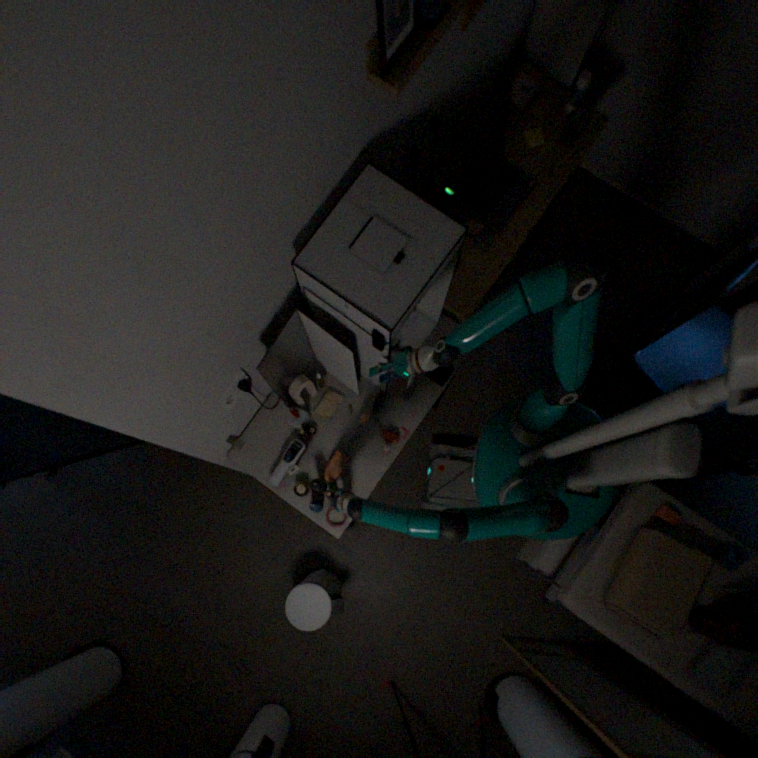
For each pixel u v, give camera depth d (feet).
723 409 5.374
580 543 6.089
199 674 6.242
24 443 5.632
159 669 6.267
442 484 5.639
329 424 3.953
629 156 5.966
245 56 1.717
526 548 4.981
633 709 4.012
